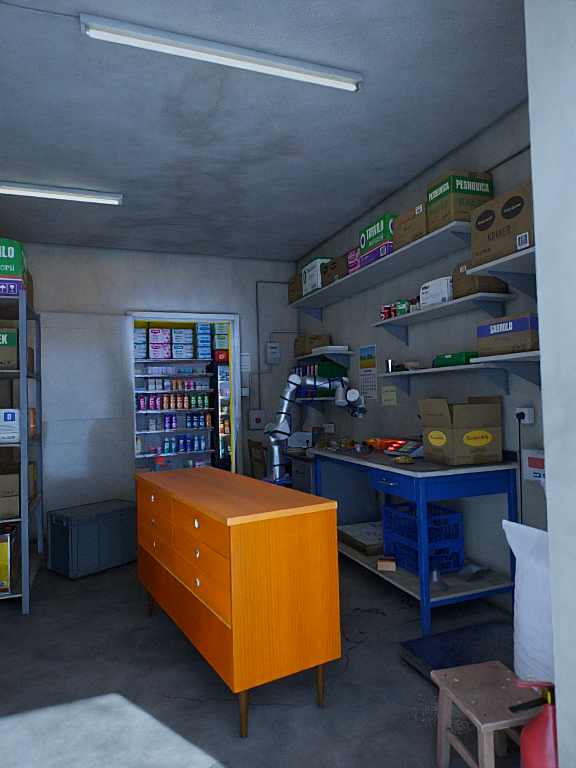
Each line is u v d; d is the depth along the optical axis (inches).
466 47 89.58
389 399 157.77
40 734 75.81
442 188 112.28
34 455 181.78
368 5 79.28
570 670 45.45
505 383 112.31
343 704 81.06
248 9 79.40
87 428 189.79
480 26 84.53
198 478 108.25
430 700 81.46
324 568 79.39
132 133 115.14
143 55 89.27
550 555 47.28
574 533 44.87
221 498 85.76
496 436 108.72
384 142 122.53
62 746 73.02
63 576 144.80
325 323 200.76
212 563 77.87
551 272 46.72
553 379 46.69
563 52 45.20
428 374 139.16
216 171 135.56
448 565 116.06
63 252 194.34
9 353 122.24
